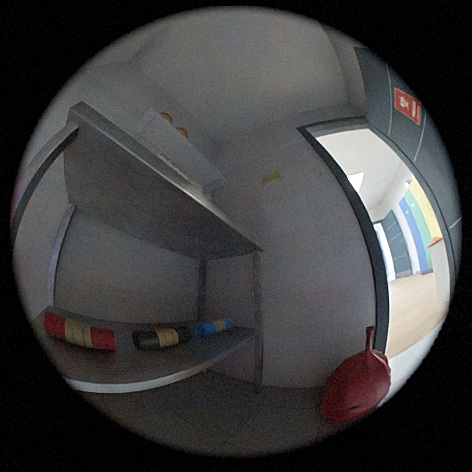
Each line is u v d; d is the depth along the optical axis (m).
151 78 0.538
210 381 0.423
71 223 0.233
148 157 0.198
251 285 0.713
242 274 0.771
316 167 0.754
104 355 0.084
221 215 0.400
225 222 0.416
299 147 0.904
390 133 0.322
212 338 0.391
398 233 1.632
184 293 0.711
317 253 0.584
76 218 0.258
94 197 0.237
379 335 0.201
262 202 0.897
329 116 0.836
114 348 0.119
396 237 1.741
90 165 0.143
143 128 0.504
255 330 0.492
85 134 0.077
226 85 0.863
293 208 0.752
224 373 0.517
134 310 0.414
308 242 0.632
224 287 0.799
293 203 0.764
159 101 0.713
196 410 0.158
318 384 0.244
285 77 0.690
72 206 0.217
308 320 0.475
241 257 0.821
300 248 0.645
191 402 0.208
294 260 0.640
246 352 0.542
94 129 0.082
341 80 0.427
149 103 0.610
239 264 0.809
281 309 0.571
